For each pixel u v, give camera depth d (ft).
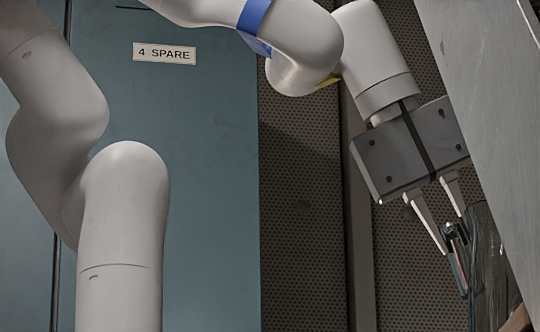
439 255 10.150
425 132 6.152
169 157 8.126
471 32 4.920
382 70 6.155
